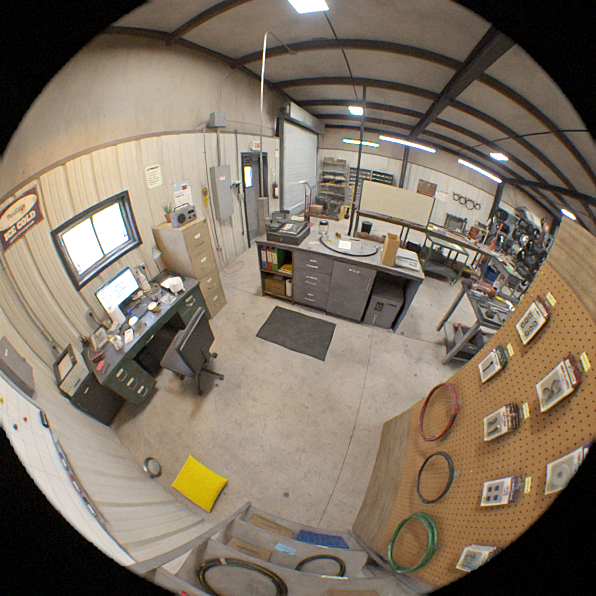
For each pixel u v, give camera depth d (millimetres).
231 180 2815
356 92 2533
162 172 1587
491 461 205
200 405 1498
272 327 2367
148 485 584
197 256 1905
